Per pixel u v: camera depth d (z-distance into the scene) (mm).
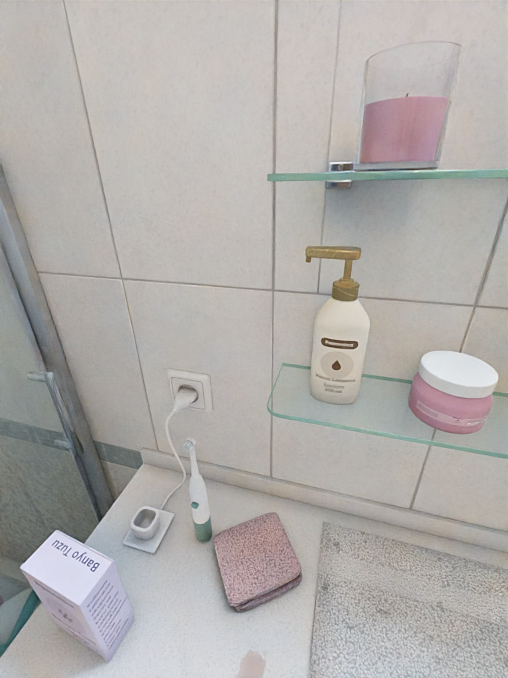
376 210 366
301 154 363
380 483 547
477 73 294
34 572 373
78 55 383
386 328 425
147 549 529
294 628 439
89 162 439
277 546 509
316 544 539
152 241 465
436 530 542
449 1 279
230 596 449
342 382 373
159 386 595
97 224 479
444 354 374
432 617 444
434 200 347
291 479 605
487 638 423
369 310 420
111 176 439
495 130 308
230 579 468
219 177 399
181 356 547
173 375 556
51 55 391
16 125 445
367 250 388
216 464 644
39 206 493
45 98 417
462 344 408
